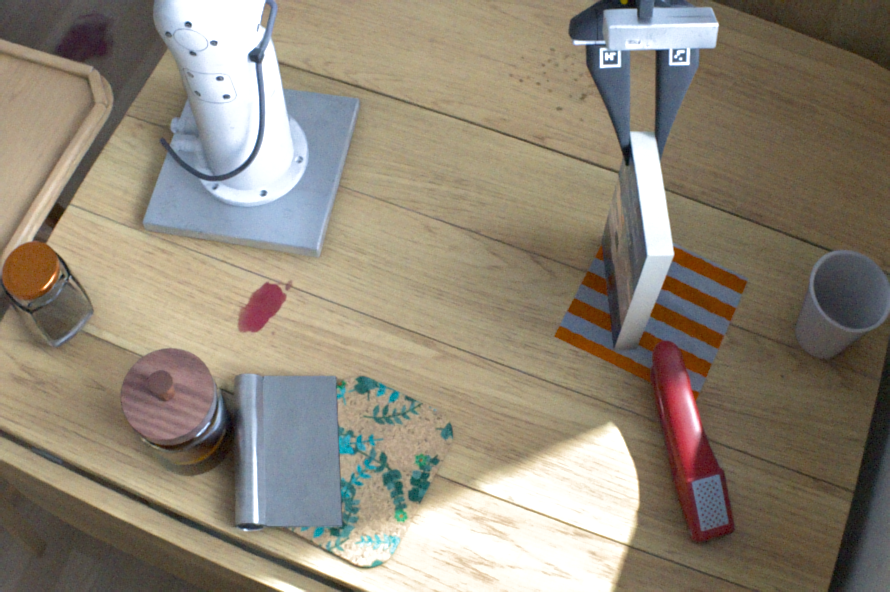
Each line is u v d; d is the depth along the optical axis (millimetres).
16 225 1144
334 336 1088
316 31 1258
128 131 1195
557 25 1267
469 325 1095
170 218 1125
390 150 1184
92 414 1048
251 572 1011
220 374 1069
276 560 1552
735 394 1065
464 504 1015
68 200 2023
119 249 1129
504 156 1183
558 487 1023
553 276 1120
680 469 993
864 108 1226
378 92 1221
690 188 1169
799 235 1146
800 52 1260
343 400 1054
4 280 996
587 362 1079
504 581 984
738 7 1386
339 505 1006
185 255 1126
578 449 1040
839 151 1196
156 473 1023
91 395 1056
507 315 1100
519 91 1222
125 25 2216
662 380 1017
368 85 1223
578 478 1027
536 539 1001
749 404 1061
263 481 1003
